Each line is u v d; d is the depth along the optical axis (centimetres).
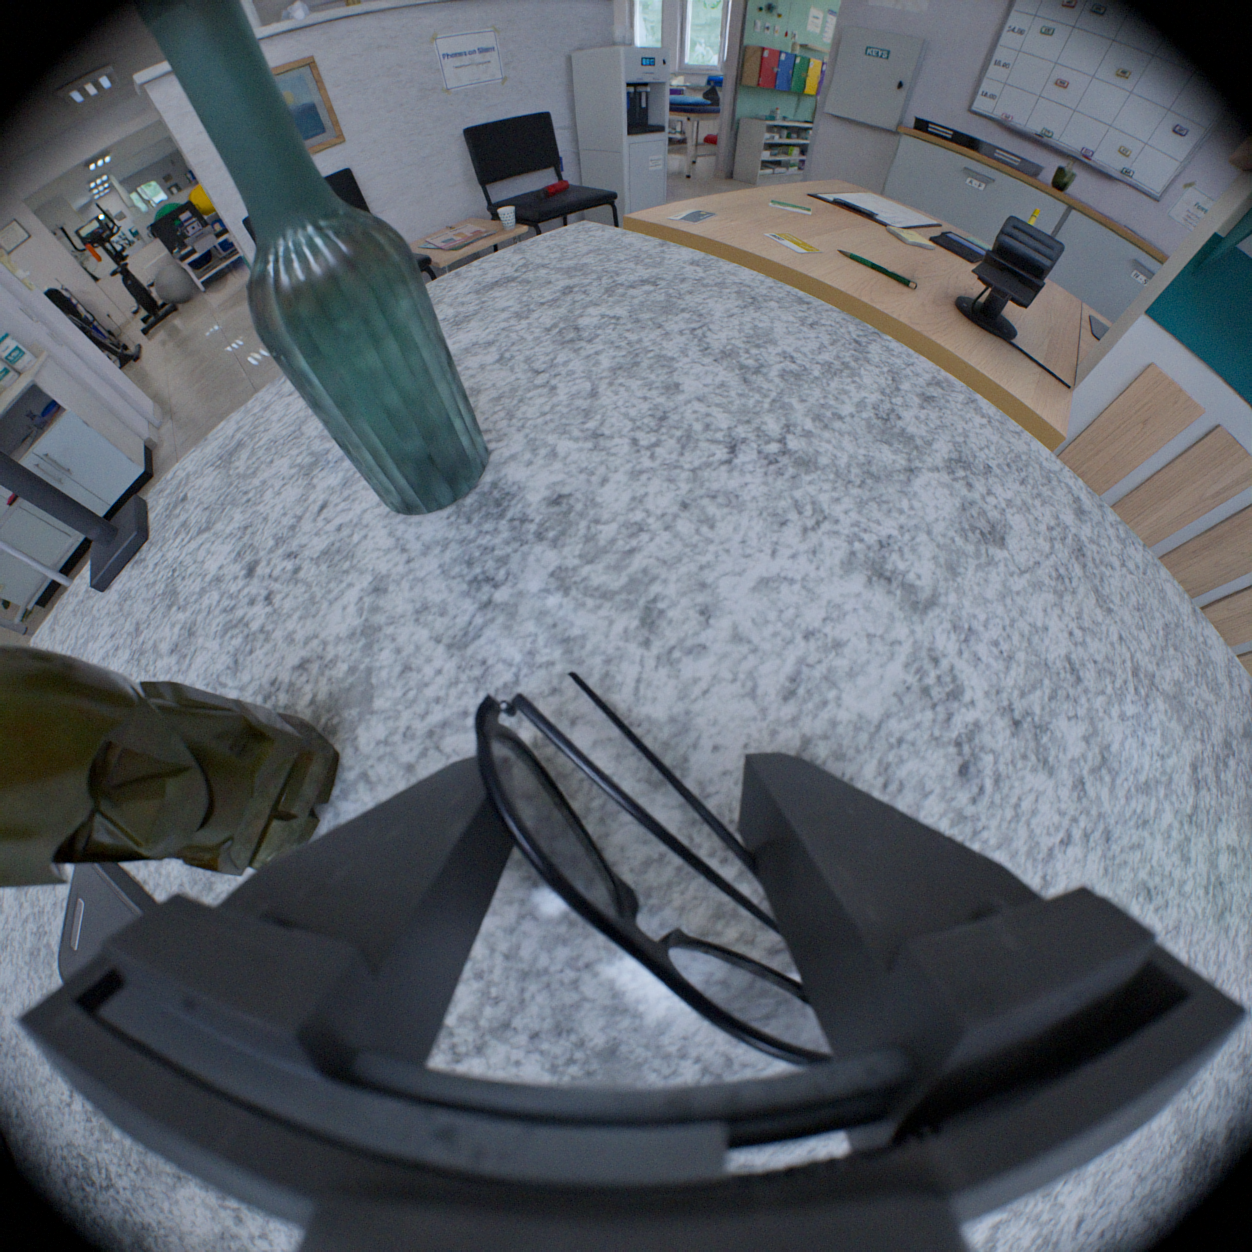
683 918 11.6
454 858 6.5
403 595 16.1
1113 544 16.5
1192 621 14.4
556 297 24.8
